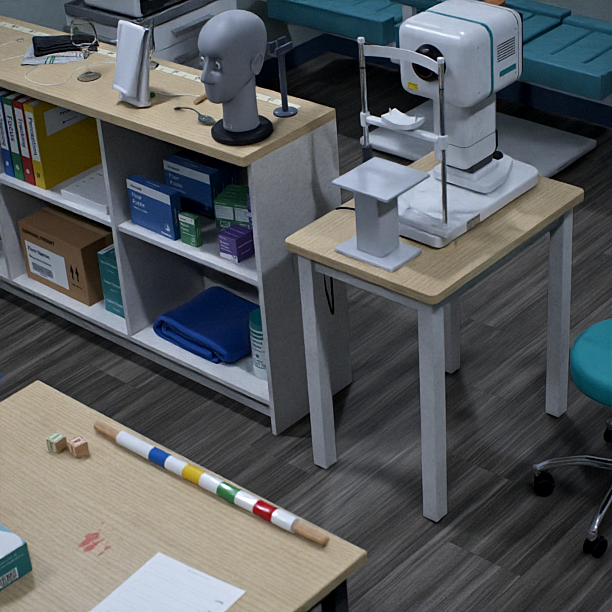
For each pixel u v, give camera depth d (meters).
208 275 4.864
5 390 4.703
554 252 4.096
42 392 3.376
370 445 4.328
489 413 4.423
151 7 5.306
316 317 3.972
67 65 4.580
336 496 4.135
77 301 4.920
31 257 5.011
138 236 4.461
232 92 3.898
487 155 3.942
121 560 2.854
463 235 3.836
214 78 3.872
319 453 4.218
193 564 2.832
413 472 4.204
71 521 2.967
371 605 3.742
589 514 3.985
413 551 3.911
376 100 6.475
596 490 4.072
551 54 5.371
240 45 3.832
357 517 4.050
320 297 3.958
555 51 5.390
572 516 3.984
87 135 4.821
